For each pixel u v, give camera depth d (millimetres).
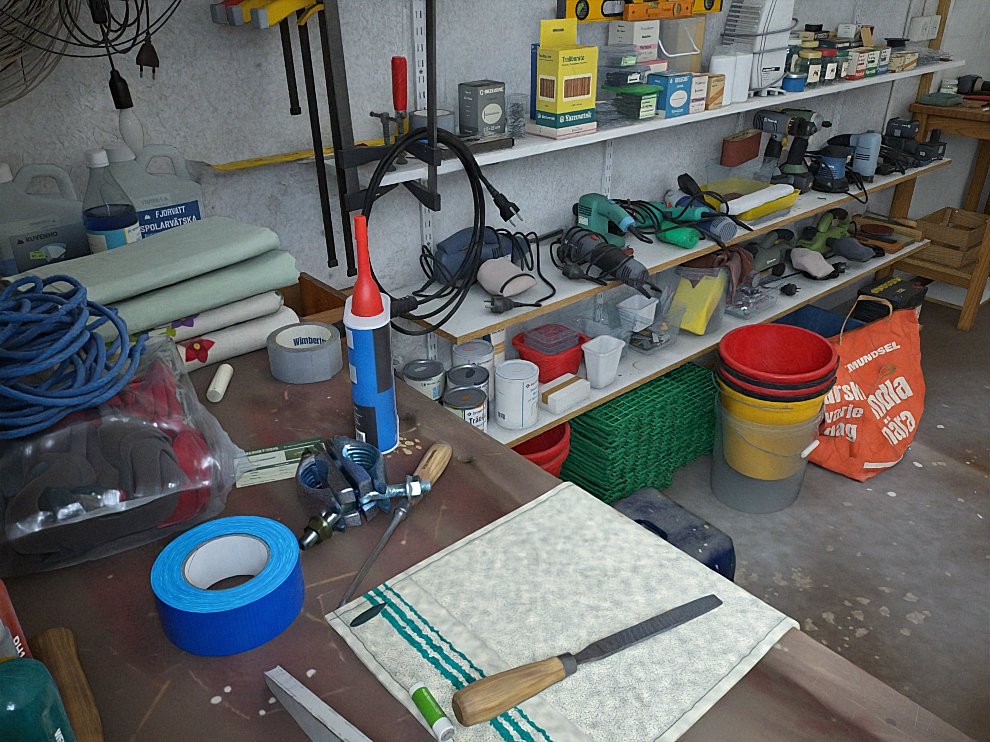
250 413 1029
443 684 643
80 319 745
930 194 3620
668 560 770
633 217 2089
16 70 1250
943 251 3291
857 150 2675
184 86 1421
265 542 731
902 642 1824
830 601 1939
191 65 1416
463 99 1699
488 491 879
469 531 819
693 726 613
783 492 2326
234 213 1565
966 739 602
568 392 1989
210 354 1129
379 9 1612
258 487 888
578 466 2213
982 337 3240
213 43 1427
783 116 2444
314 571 767
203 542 730
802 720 617
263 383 1100
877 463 2363
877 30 2918
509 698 606
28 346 749
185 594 670
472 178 1531
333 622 703
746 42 2101
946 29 3155
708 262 2319
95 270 1081
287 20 1428
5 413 706
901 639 1832
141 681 653
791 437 2133
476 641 683
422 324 1728
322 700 636
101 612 721
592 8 1852
